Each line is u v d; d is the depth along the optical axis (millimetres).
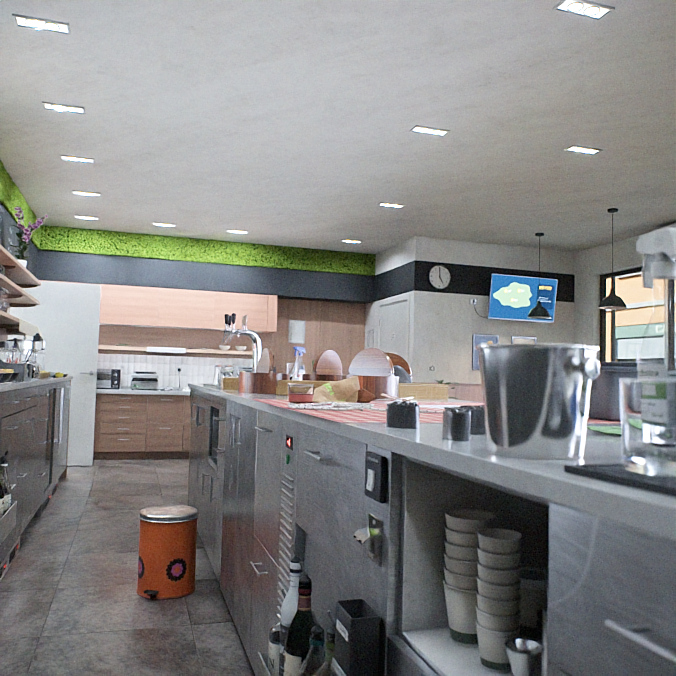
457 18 3021
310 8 2974
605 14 2924
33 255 7393
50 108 4200
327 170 5357
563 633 635
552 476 618
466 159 4984
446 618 1076
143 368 8324
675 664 463
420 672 935
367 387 2458
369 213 6741
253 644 2128
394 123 4315
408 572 1058
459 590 991
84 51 3432
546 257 8289
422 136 4534
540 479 635
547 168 5133
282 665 1484
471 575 990
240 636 2368
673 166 4979
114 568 3474
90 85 3849
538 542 1137
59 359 7026
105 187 6033
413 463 1070
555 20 3007
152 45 3354
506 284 7918
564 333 8322
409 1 2894
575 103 3909
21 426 3597
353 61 3473
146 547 3063
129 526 4418
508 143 4616
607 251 7828
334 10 2985
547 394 743
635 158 4832
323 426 1358
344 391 2150
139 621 2751
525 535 1129
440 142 4639
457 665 930
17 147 4977
